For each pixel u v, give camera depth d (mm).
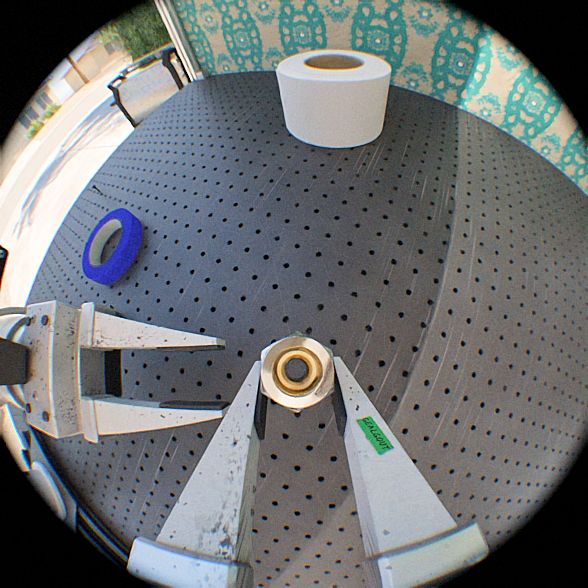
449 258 214
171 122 381
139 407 83
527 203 220
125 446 191
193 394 204
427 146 267
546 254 194
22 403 63
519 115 219
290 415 189
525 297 186
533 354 165
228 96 381
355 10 200
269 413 192
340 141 267
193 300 235
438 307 201
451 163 253
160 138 363
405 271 216
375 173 258
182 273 248
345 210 245
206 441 188
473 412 163
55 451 189
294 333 72
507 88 190
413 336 196
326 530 145
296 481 168
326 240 237
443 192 239
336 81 181
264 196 266
